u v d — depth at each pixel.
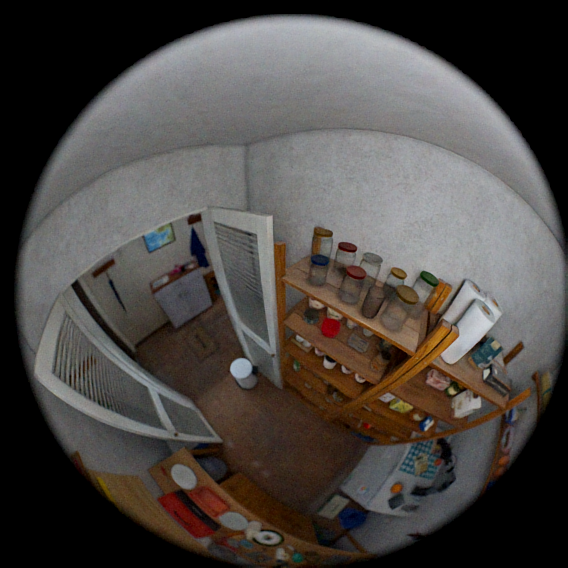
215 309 2.921
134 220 0.509
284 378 1.509
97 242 0.366
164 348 2.149
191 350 2.212
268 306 0.869
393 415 0.688
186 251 2.322
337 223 0.713
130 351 1.698
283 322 0.887
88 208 0.244
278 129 0.494
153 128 0.173
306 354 1.057
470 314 0.284
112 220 0.400
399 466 0.554
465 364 0.335
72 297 0.304
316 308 0.951
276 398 1.800
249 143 0.729
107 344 0.566
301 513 0.576
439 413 0.422
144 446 0.574
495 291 0.295
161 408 0.761
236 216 0.655
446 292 0.464
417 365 0.418
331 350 0.759
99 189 0.253
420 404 0.491
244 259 1.283
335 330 0.806
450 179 0.281
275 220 0.964
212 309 2.917
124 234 0.492
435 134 0.175
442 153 0.243
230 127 0.396
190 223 2.132
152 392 0.808
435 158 0.276
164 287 1.968
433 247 0.463
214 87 0.109
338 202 0.650
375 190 0.513
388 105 0.152
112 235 0.433
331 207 0.687
